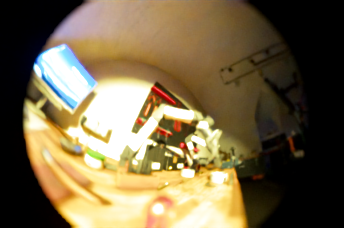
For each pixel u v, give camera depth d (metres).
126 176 0.130
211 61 1.092
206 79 1.643
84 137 0.269
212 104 2.255
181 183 0.245
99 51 0.294
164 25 0.362
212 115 2.503
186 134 1.096
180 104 1.241
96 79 0.409
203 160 1.013
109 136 0.429
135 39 0.454
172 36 0.577
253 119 1.302
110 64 0.542
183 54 1.009
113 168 0.200
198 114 0.389
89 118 0.290
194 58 1.099
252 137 1.301
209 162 1.279
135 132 0.576
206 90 1.969
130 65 0.775
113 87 0.548
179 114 0.408
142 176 0.165
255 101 1.096
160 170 0.445
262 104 0.956
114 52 0.471
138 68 0.872
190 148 0.678
